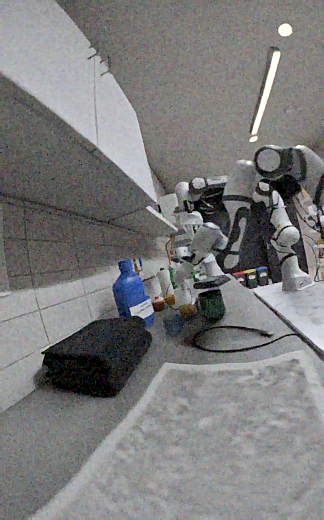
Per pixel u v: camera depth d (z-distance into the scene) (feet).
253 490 0.184
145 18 1.098
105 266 2.421
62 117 0.630
